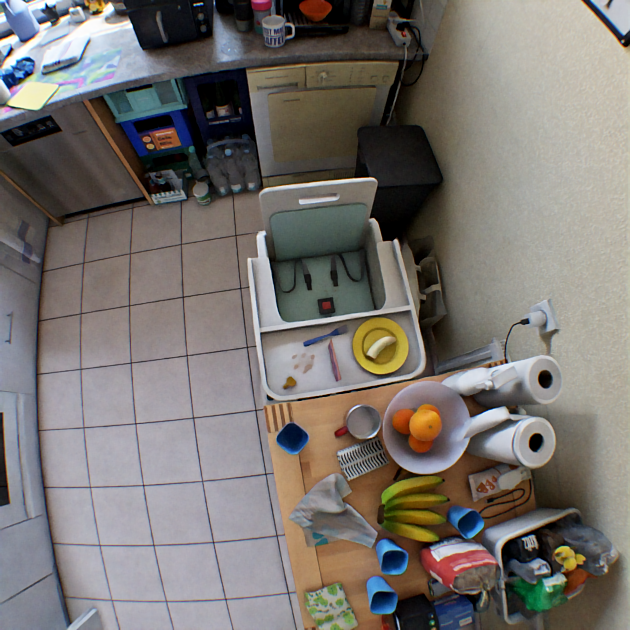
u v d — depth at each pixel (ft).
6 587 2.867
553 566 1.934
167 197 5.891
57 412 4.889
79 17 3.766
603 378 2.118
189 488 4.742
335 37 3.747
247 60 3.563
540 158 2.446
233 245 5.895
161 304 5.532
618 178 1.753
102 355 5.224
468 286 4.075
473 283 3.944
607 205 1.894
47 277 5.542
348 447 2.747
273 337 3.097
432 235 4.870
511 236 3.069
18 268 4.664
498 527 2.535
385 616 2.346
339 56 3.713
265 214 3.137
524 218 2.825
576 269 2.299
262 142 5.074
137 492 4.652
